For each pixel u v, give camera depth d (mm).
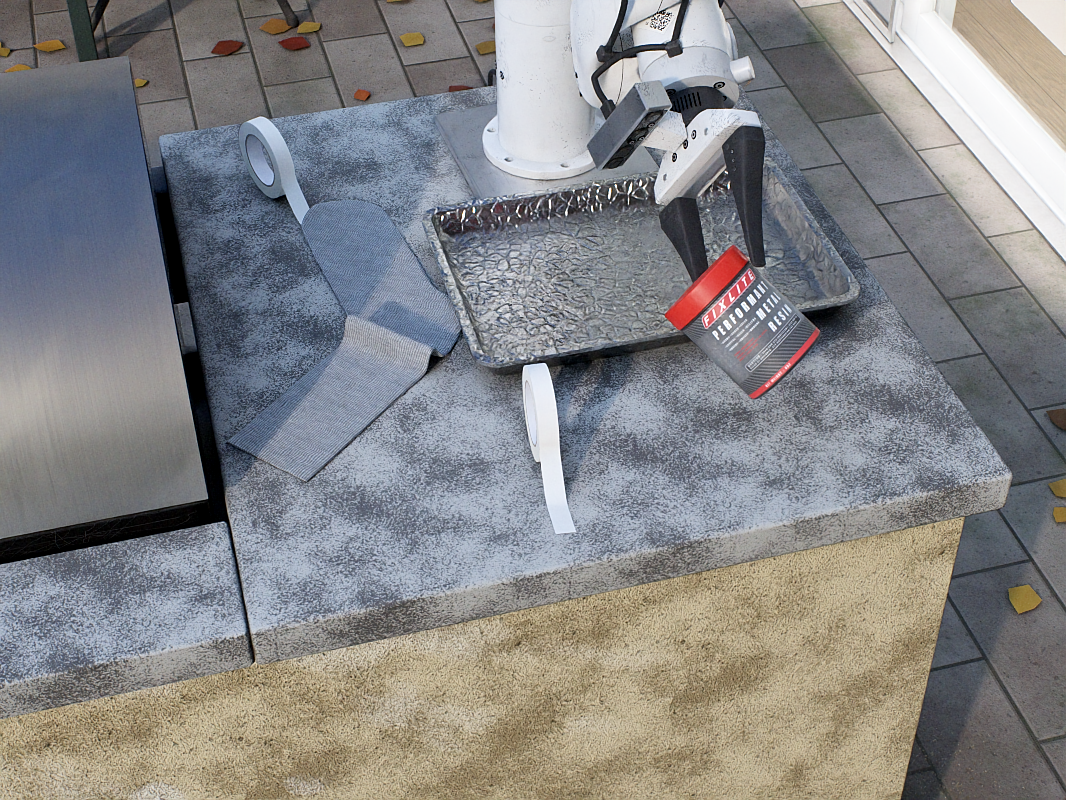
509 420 1350
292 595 1210
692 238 1336
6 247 1225
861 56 3545
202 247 1532
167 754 1276
